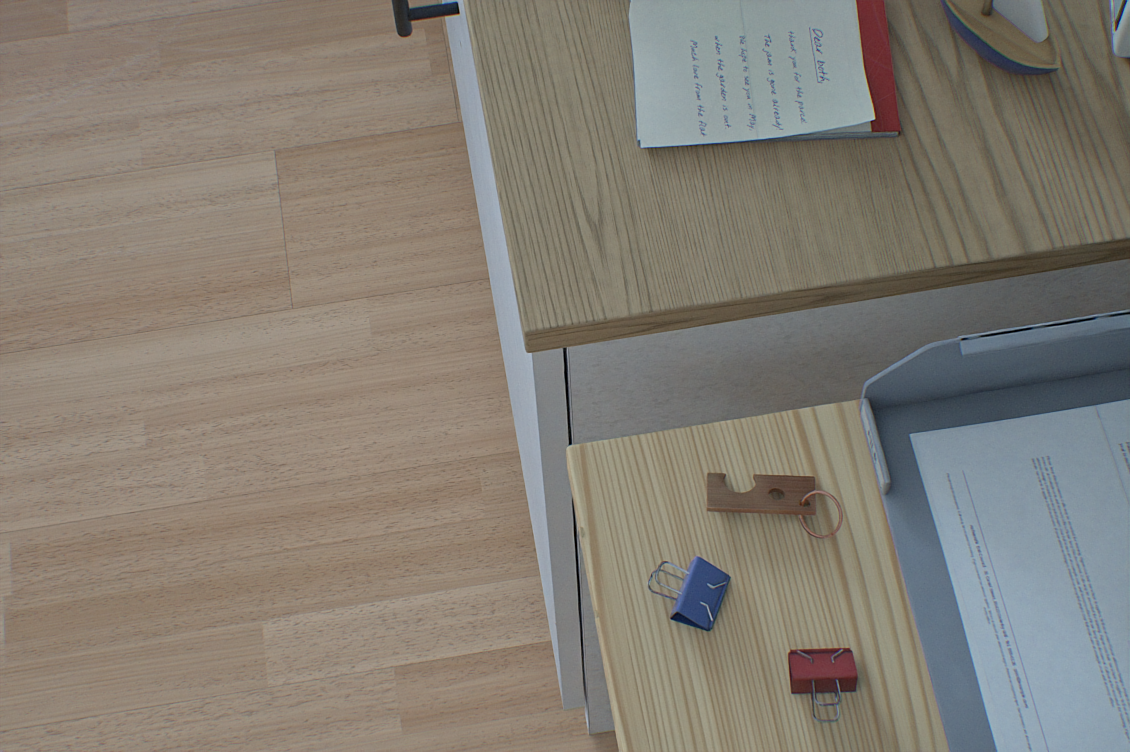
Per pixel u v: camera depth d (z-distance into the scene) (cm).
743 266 106.3
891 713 96.2
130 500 182.6
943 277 106.9
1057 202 107.6
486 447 184.1
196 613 177.0
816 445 103.2
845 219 107.5
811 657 96.9
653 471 102.8
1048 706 95.4
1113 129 109.8
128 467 184.2
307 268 194.1
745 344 112.1
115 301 192.9
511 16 114.9
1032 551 99.3
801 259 106.4
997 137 109.8
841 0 113.9
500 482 182.3
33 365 189.8
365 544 179.7
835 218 107.5
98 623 176.8
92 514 182.0
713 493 101.2
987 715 95.5
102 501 182.6
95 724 172.3
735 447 103.3
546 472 123.0
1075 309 114.9
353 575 178.3
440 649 174.7
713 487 101.5
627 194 108.7
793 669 96.2
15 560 180.0
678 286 105.8
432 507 181.3
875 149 109.6
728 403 118.3
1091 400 103.5
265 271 194.1
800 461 102.8
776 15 113.5
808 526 101.0
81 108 204.2
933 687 96.4
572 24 114.5
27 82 206.1
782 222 107.5
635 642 98.3
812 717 96.2
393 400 186.7
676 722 96.3
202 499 182.4
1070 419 102.9
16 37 209.0
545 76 112.7
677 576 99.5
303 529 180.6
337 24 208.5
